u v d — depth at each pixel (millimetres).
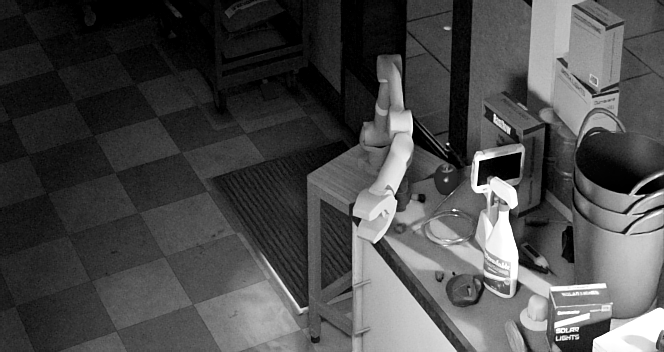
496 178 3925
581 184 3850
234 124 5982
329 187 4580
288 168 5731
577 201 3892
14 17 6669
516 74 4690
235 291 5098
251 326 4951
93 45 6474
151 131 5909
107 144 5815
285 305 5053
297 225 5426
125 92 6150
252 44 5982
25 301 4983
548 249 4217
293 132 5957
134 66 6333
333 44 5932
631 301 3947
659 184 4005
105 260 5197
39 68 6288
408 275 4076
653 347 3636
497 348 3849
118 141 5836
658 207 3817
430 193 4409
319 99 6177
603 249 3864
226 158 5775
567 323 3789
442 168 4375
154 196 5537
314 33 6085
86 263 5177
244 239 5347
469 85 4983
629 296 3935
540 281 4093
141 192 5554
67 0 6824
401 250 4169
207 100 6127
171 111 6042
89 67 6311
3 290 5025
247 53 5965
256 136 5917
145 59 6388
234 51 5945
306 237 5369
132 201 5502
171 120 5984
